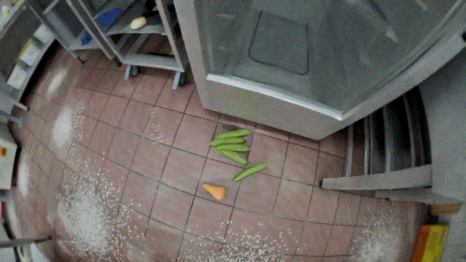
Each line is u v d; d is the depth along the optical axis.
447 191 0.099
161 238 0.666
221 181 0.758
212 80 0.502
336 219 0.690
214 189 0.696
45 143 0.786
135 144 0.803
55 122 0.840
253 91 0.496
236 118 0.851
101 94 0.899
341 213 0.699
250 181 0.759
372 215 0.679
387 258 0.555
